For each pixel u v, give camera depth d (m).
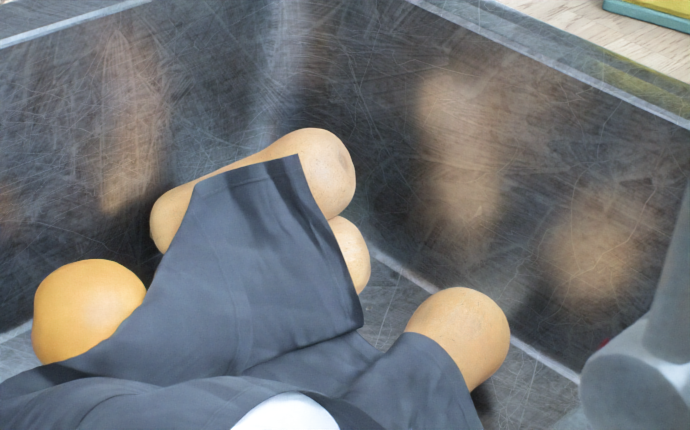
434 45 0.710
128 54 0.688
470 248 0.742
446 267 0.761
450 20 0.696
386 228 0.788
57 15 0.652
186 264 0.687
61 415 0.551
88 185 0.706
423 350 0.644
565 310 0.705
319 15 0.759
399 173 0.764
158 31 0.697
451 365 0.643
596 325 0.692
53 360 0.639
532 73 0.667
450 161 0.730
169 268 0.681
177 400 0.493
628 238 0.657
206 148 0.768
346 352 0.712
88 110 0.682
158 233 0.727
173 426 0.483
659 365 0.301
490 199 0.718
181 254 0.693
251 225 0.709
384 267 0.788
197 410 0.487
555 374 0.714
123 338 0.628
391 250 0.792
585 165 0.662
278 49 0.770
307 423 0.506
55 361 0.639
